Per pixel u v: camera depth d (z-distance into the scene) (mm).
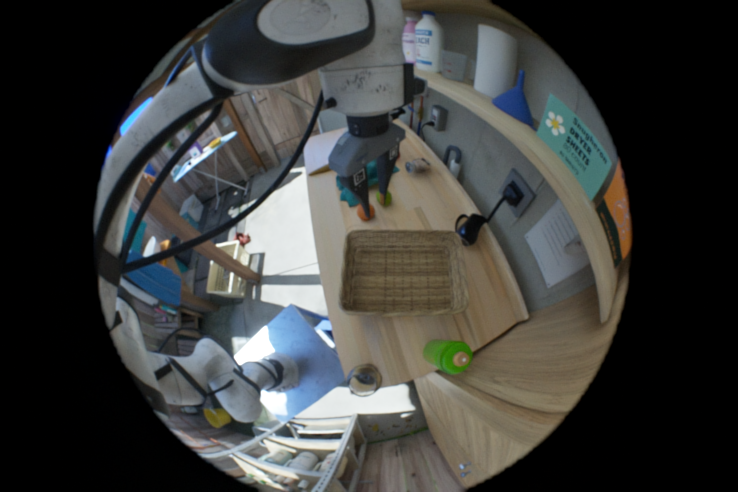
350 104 133
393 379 401
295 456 440
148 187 409
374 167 681
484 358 334
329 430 728
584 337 72
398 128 205
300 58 56
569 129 98
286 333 634
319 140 966
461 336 433
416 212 651
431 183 714
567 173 138
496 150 467
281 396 495
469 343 418
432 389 513
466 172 695
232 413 186
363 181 239
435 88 317
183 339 1227
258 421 848
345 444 507
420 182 721
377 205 682
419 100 789
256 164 2194
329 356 583
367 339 467
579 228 109
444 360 272
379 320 491
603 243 72
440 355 290
